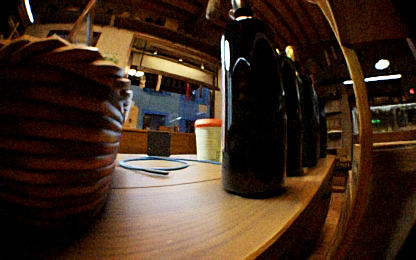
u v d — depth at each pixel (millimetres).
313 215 501
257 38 132
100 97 50
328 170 201
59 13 774
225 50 156
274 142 123
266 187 119
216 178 205
